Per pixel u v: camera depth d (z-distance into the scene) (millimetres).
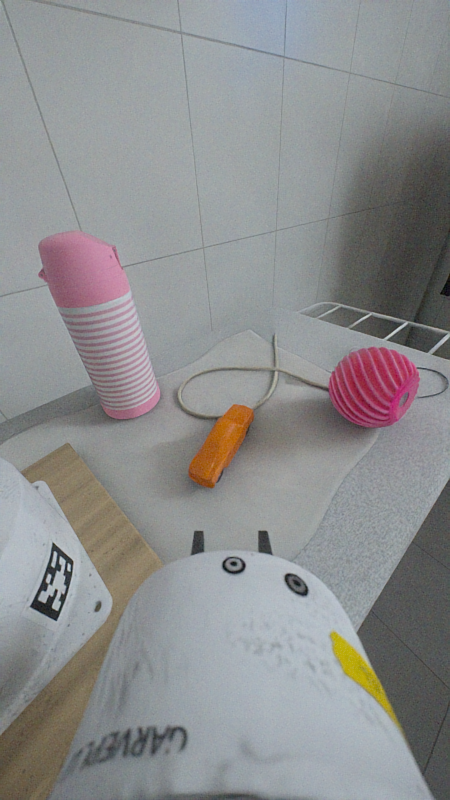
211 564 79
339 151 581
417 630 749
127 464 253
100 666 132
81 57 281
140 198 376
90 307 223
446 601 794
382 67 552
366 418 234
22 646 119
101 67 294
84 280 211
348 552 179
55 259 203
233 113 405
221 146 415
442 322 1463
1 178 283
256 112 427
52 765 109
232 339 440
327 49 456
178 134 371
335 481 220
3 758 112
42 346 380
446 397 289
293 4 389
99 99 304
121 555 173
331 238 701
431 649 717
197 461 222
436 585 827
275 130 462
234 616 63
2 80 255
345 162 608
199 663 54
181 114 362
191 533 197
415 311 1501
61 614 143
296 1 390
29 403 403
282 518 200
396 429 260
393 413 229
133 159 351
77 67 282
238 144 431
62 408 332
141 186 370
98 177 336
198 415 294
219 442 224
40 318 363
